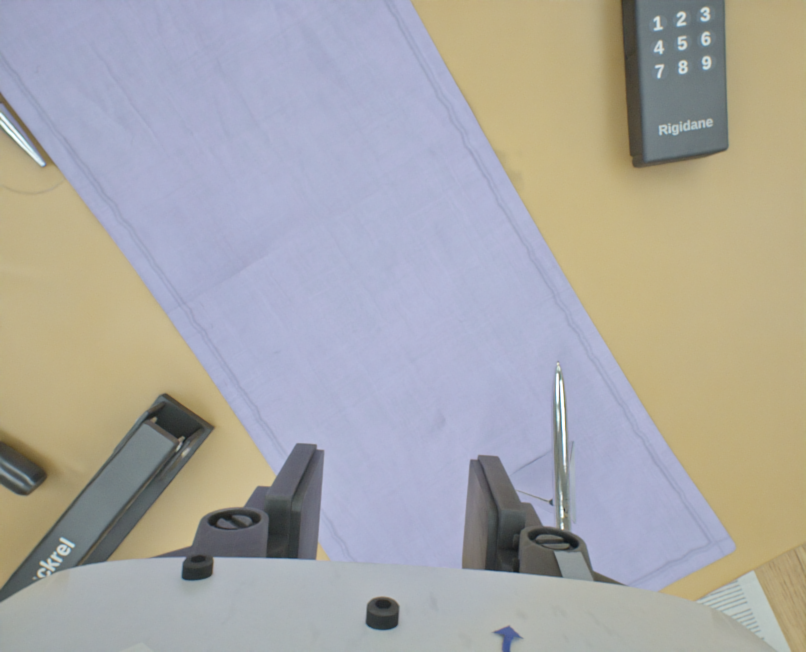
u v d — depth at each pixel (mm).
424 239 406
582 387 419
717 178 407
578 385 419
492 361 416
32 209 401
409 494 425
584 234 409
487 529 133
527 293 411
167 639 71
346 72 394
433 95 396
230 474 422
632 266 412
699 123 377
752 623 765
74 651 69
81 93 393
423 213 403
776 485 429
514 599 85
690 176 406
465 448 422
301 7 389
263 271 406
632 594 93
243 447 420
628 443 424
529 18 394
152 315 409
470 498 162
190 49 391
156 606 78
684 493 428
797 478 429
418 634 73
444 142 399
